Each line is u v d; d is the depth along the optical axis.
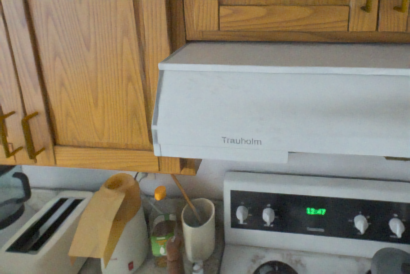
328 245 0.872
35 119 0.586
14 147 0.609
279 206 0.872
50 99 0.580
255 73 0.387
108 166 0.594
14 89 0.574
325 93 0.368
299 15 0.475
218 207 0.965
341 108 0.360
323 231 0.865
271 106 0.370
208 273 0.821
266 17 0.482
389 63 0.382
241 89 0.381
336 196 0.848
